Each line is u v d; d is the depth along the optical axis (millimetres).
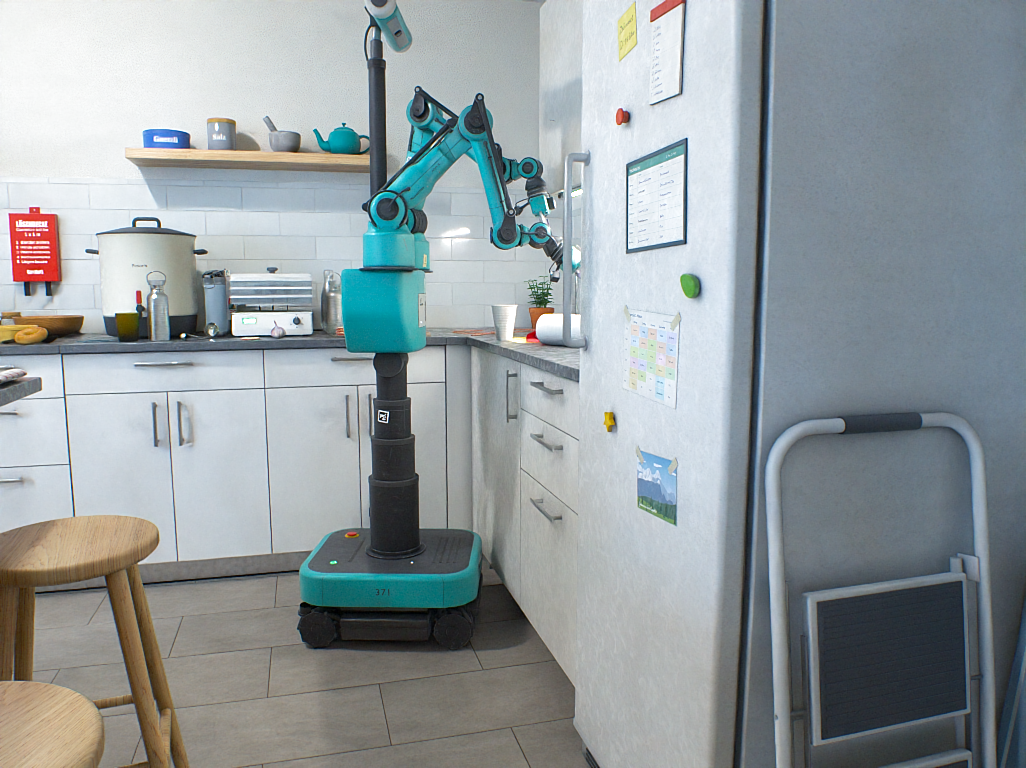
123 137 3027
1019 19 1117
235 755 1745
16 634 1391
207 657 2218
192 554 2727
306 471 2800
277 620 2475
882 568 1170
